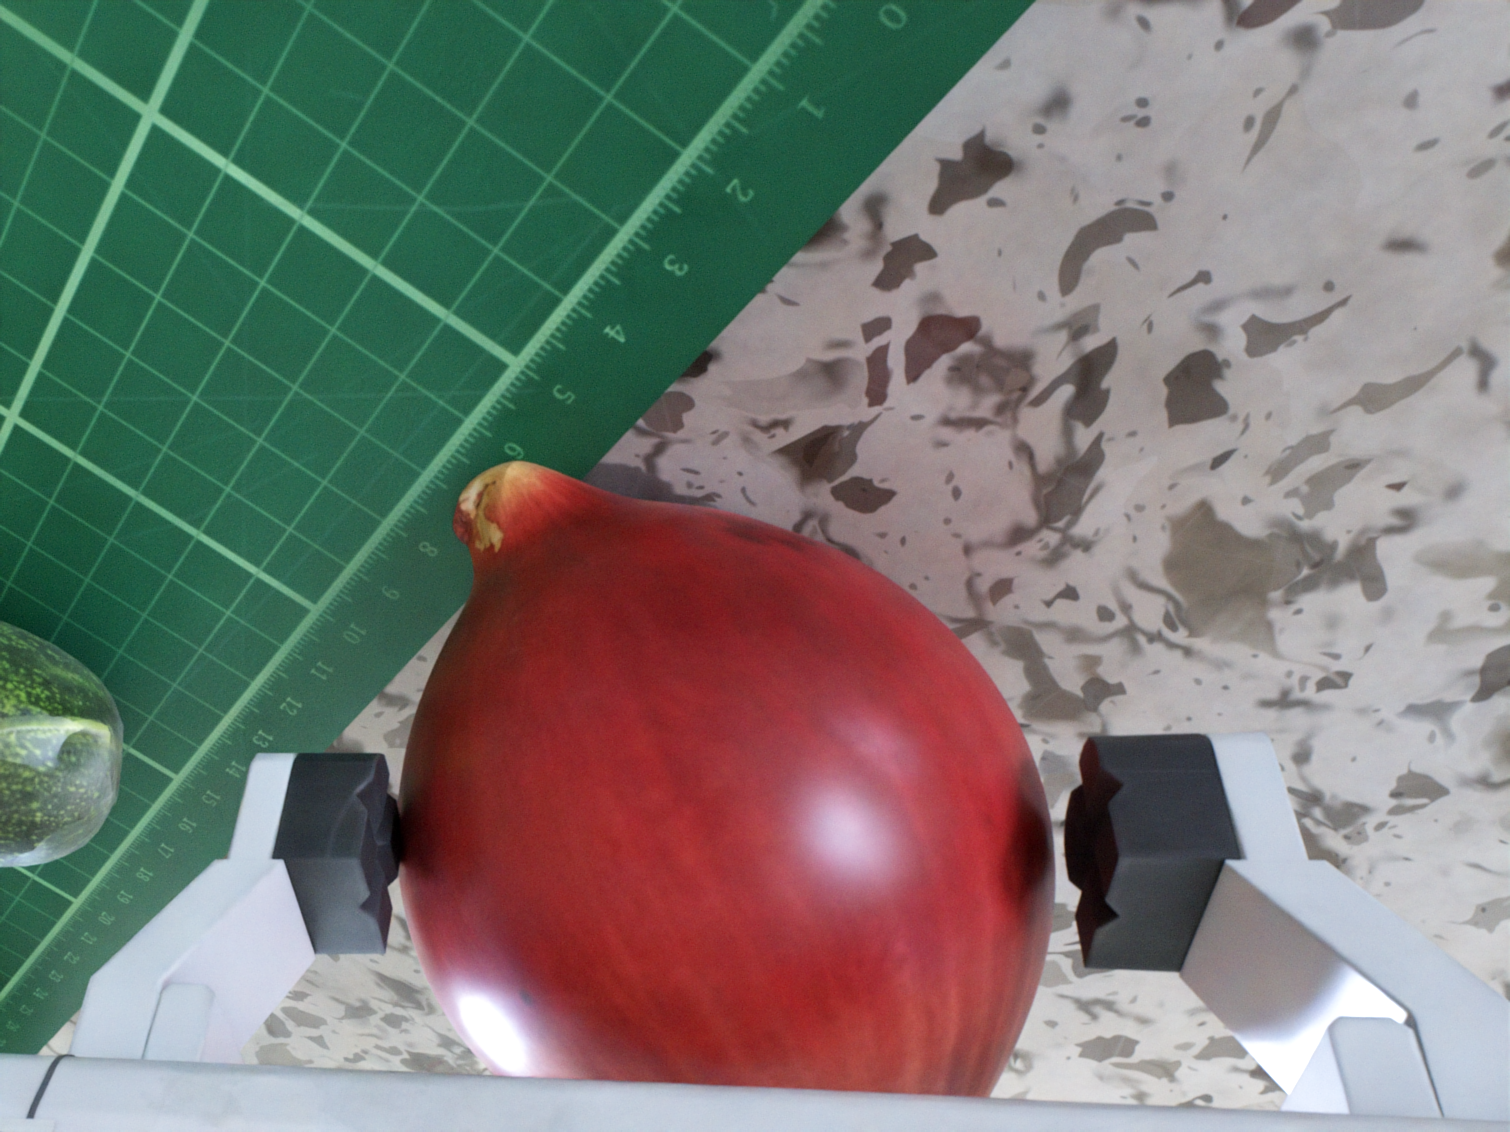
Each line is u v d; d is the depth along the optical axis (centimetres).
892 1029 14.6
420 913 17.2
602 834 14.8
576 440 18.1
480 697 16.3
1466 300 14.1
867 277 15.8
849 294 16.0
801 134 14.7
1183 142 13.9
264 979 16.7
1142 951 14.5
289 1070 13.4
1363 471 15.6
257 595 21.7
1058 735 19.3
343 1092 13.0
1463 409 14.8
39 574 22.9
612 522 16.8
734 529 16.2
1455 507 15.5
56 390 20.2
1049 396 16.1
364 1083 13.0
